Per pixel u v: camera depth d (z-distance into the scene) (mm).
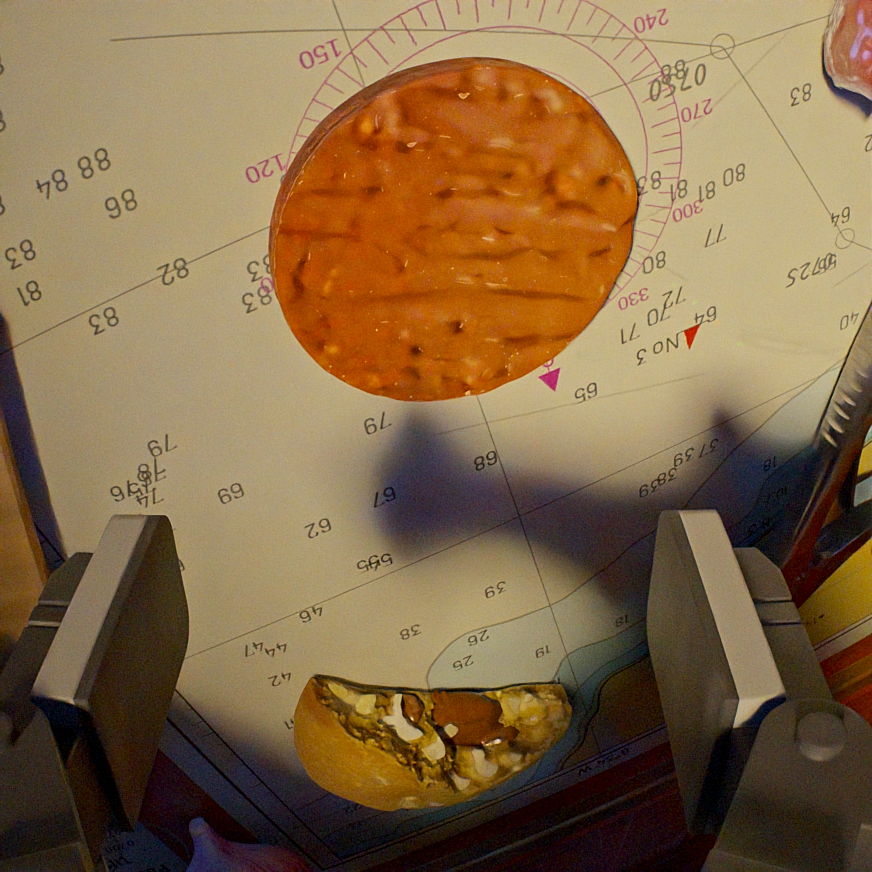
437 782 328
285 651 316
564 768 416
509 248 236
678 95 236
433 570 313
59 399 237
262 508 277
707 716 98
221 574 288
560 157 225
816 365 309
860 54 215
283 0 196
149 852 371
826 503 321
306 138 217
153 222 218
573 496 311
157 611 121
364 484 283
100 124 200
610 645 367
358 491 284
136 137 204
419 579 313
